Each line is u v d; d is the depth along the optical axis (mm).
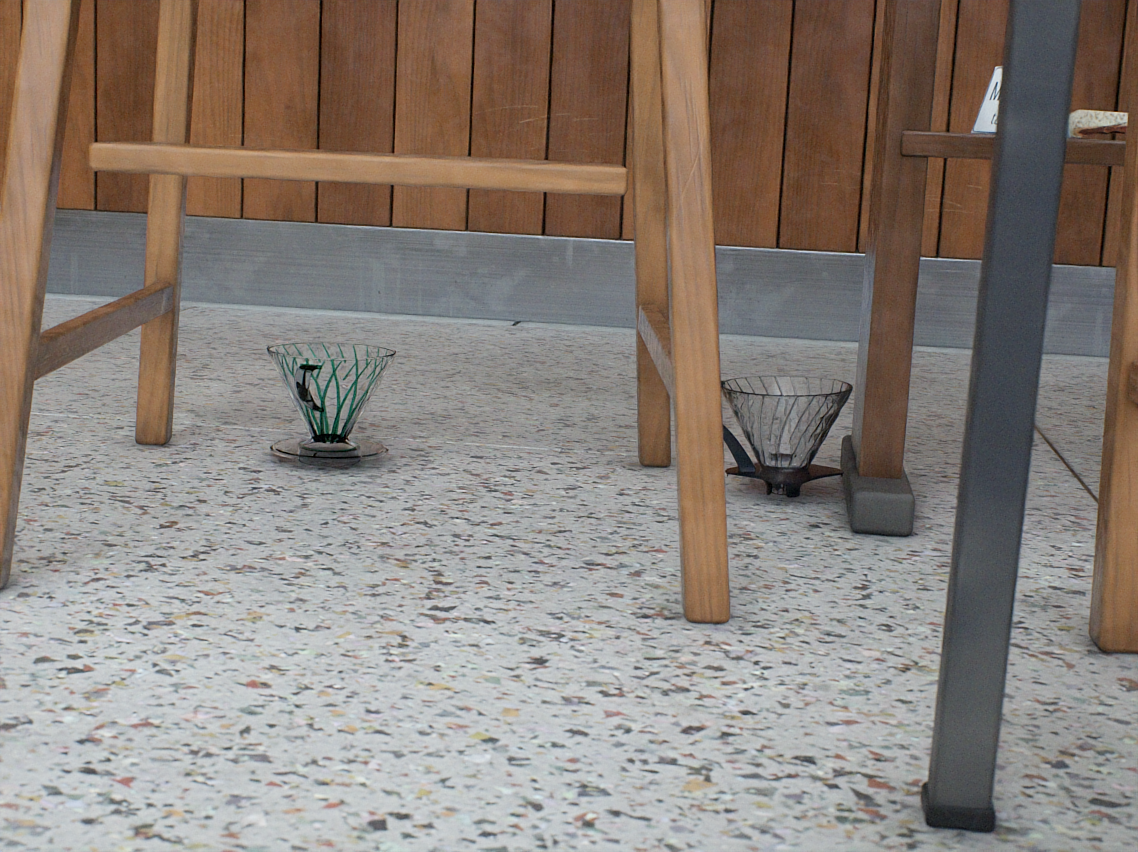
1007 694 1008
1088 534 1430
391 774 842
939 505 1515
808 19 2599
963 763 801
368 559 1241
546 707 948
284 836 764
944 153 1389
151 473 1492
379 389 1997
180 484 1455
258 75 2713
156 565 1198
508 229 2706
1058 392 2233
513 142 2682
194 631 1054
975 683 793
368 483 1494
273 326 2519
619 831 787
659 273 1564
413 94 2689
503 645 1055
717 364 1114
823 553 1323
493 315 2727
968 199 2614
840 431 1865
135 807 788
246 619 1083
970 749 799
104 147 1088
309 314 2685
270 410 1826
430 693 962
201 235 2763
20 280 1101
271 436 1684
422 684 976
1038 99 743
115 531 1287
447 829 780
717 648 1070
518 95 2669
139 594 1126
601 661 1033
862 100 2609
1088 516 1500
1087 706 993
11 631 1036
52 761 838
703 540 1116
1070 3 734
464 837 773
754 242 2663
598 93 2655
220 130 2735
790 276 2660
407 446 1667
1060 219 2604
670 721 935
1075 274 2608
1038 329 761
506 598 1158
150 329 1574
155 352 1581
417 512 1394
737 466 1539
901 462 1441
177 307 1582
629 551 1301
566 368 2237
